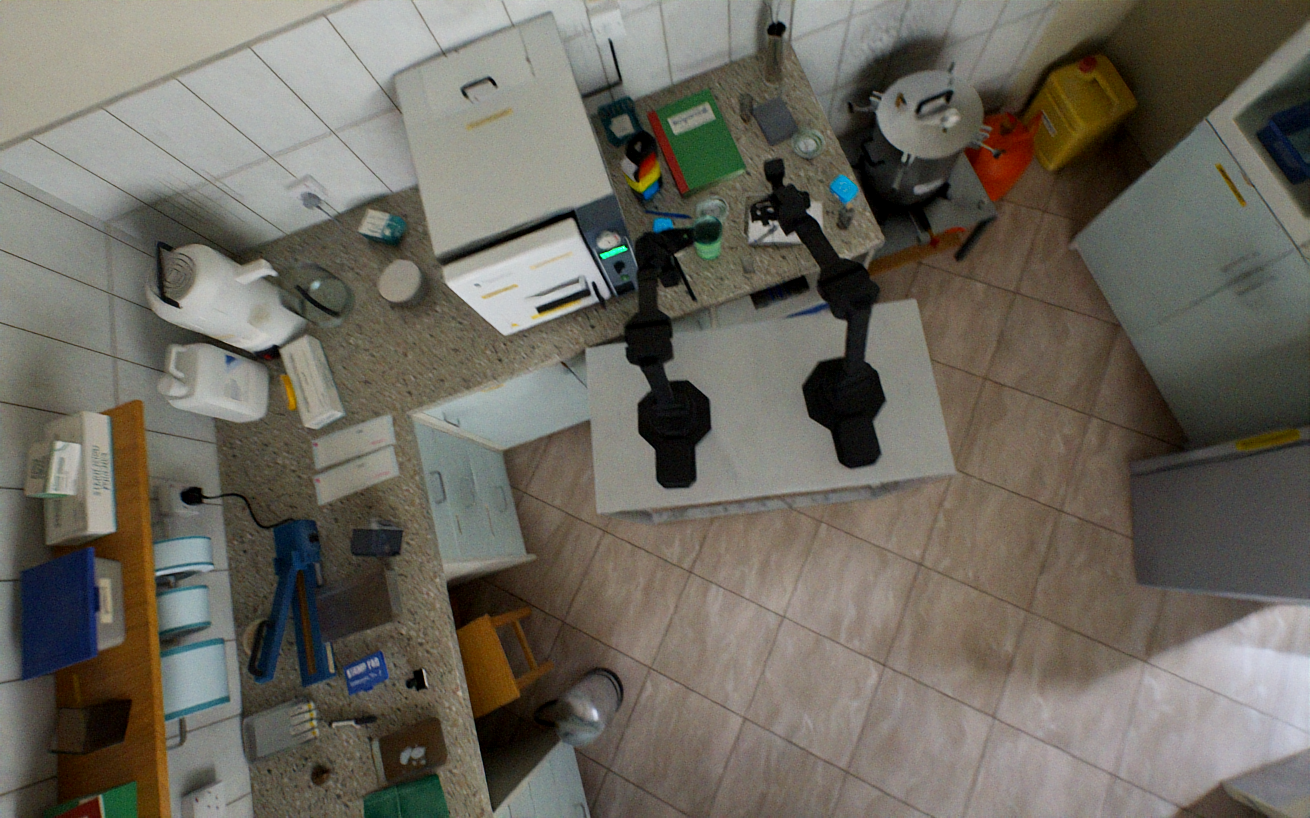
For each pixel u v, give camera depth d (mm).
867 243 1662
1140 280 2137
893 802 2098
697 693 2280
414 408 1753
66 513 1239
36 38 1238
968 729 2116
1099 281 2333
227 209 1801
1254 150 1615
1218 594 1961
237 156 1640
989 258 2510
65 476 1234
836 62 2011
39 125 1405
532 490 2571
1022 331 2417
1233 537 1730
